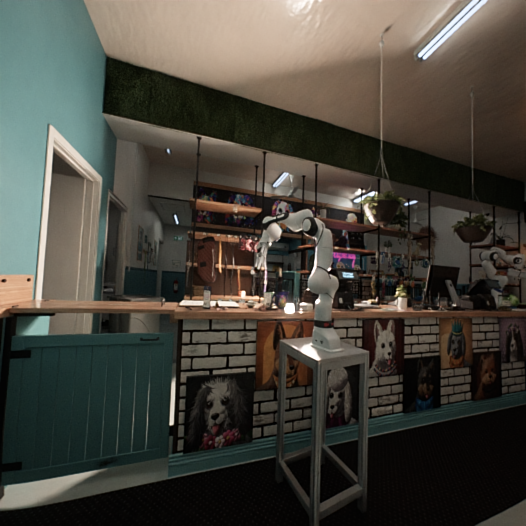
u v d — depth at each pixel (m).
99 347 1.492
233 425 1.668
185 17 2.360
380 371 2.104
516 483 1.615
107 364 1.503
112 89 2.854
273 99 3.394
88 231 2.713
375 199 2.351
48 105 1.820
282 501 1.404
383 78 2.939
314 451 1.189
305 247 3.910
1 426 1.324
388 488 1.530
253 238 3.349
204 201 3.204
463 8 2.121
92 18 2.422
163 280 8.522
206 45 2.637
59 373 1.422
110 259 5.773
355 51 2.615
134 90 2.921
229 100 3.305
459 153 4.490
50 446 1.395
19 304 1.494
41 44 1.713
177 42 2.619
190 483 1.494
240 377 1.697
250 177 6.126
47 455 1.389
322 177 4.237
